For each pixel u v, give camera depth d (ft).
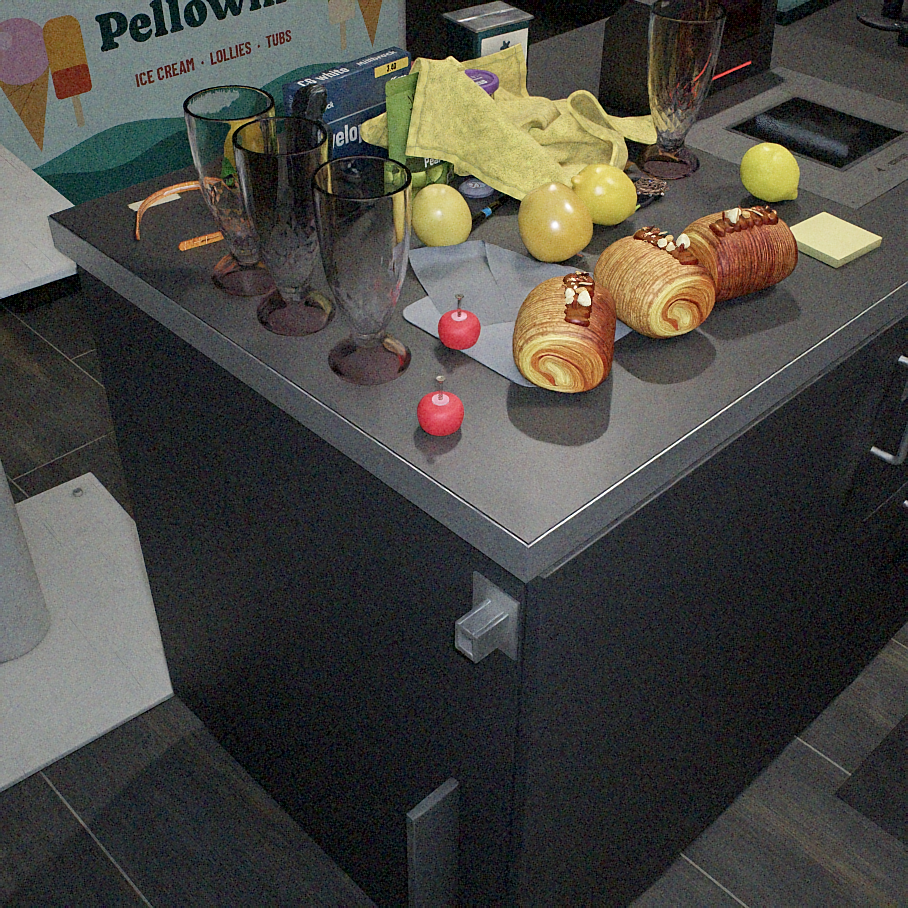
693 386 3.396
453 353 3.516
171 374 4.113
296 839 5.610
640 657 3.723
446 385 3.386
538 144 4.231
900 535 5.326
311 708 4.569
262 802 5.768
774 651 4.766
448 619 3.427
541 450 3.156
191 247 3.994
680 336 3.602
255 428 3.809
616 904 4.857
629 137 4.532
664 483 3.257
